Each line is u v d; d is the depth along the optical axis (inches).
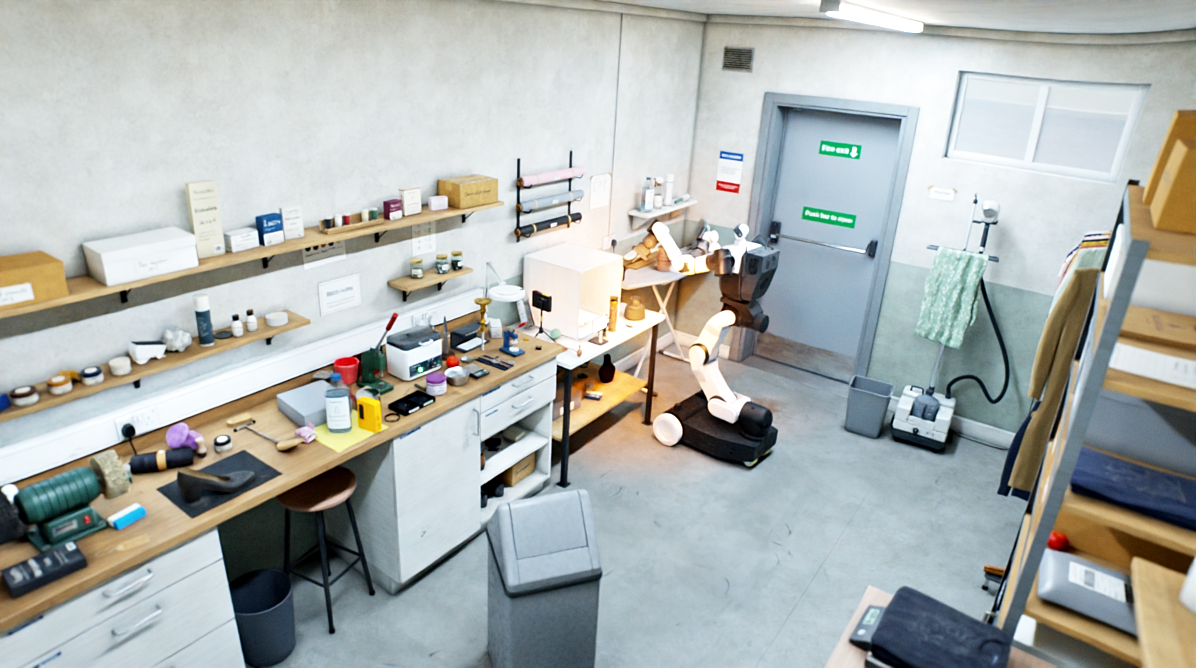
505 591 96.59
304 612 122.52
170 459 98.86
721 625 125.07
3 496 79.28
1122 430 81.09
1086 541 86.77
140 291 98.60
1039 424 120.92
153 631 87.94
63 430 93.66
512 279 164.42
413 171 133.27
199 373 108.93
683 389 208.98
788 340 225.78
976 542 149.08
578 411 169.88
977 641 71.72
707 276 227.85
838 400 207.70
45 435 92.33
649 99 192.86
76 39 85.03
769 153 205.13
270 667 111.02
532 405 143.83
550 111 160.79
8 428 89.43
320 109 114.71
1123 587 78.82
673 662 117.01
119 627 84.24
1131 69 151.43
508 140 151.98
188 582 90.44
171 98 95.53
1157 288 87.28
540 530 99.41
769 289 225.07
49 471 93.59
